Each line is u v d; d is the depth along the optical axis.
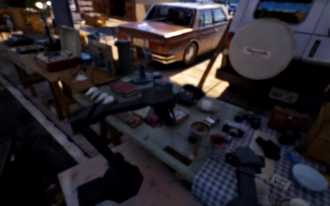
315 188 0.771
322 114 0.899
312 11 1.783
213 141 0.935
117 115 1.129
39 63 1.782
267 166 0.872
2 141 1.460
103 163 0.936
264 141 0.962
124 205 0.756
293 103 2.124
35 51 2.162
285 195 0.744
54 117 2.275
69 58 1.788
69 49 1.986
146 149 0.960
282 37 1.803
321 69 1.915
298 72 2.056
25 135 1.965
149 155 1.003
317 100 1.976
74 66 1.861
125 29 3.891
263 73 2.054
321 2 1.723
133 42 3.918
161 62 3.529
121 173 0.755
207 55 5.281
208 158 0.893
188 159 0.880
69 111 1.926
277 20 1.824
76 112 0.633
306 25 1.849
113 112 0.596
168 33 3.459
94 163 0.932
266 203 0.675
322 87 1.973
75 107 2.401
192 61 4.420
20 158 1.698
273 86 2.197
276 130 1.124
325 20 1.747
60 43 2.033
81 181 0.839
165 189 0.831
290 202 0.656
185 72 3.958
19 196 1.389
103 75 1.650
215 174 0.813
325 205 0.717
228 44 2.455
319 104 1.979
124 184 0.774
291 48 1.808
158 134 1.027
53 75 1.634
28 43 2.415
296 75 2.080
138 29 3.653
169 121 0.674
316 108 2.012
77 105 2.417
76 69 1.794
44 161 1.686
